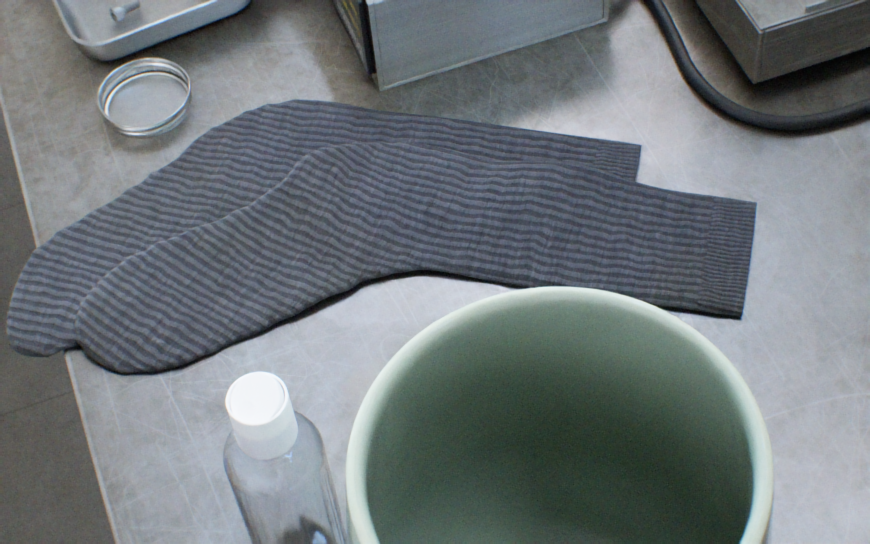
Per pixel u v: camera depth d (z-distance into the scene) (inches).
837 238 28.00
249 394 20.68
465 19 30.12
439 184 28.79
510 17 30.54
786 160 29.19
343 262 27.99
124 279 27.87
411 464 21.74
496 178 28.70
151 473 25.83
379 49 29.89
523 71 30.97
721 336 26.86
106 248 28.59
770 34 28.96
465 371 20.74
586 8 31.14
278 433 20.74
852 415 25.73
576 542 24.06
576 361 21.11
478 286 27.81
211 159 29.71
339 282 27.77
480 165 29.06
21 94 31.43
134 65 31.30
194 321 27.36
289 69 31.38
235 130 30.14
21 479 64.42
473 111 30.39
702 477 21.88
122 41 31.17
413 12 29.45
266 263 28.15
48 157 30.31
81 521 63.06
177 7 32.54
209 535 25.06
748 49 29.62
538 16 30.81
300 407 26.47
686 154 29.41
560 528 24.13
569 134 29.88
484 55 31.15
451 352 20.04
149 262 28.06
